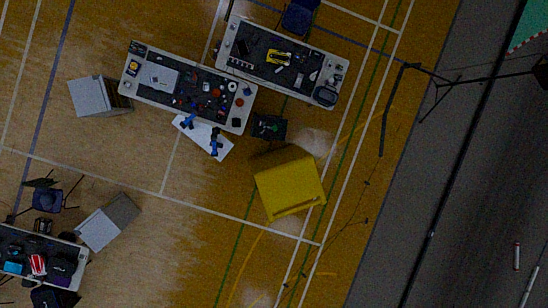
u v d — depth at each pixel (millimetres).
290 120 4868
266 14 4641
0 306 4804
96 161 4673
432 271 5415
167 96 3937
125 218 4279
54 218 4718
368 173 5093
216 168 4853
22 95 4467
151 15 4496
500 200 5370
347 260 5247
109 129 4634
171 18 4525
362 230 5206
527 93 5175
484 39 4993
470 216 5354
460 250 5416
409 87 4981
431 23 4887
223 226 4977
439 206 5258
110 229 3963
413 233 5294
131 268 4922
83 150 4636
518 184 5364
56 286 4104
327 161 5003
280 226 5065
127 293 4965
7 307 4816
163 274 4982
